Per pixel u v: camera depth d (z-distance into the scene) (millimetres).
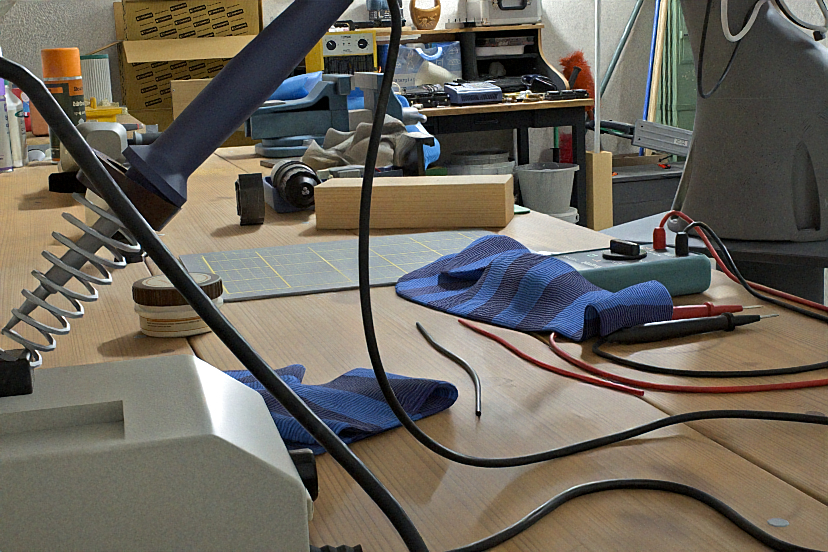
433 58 5879
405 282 987
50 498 407
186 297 384
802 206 1399
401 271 1039
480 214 1260
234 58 479
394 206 1276
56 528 410
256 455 424
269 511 426
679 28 6286
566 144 6344
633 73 6498
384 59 5944
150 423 431
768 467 563
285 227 1323
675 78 6340
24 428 454
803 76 1383
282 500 427
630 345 782
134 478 413
